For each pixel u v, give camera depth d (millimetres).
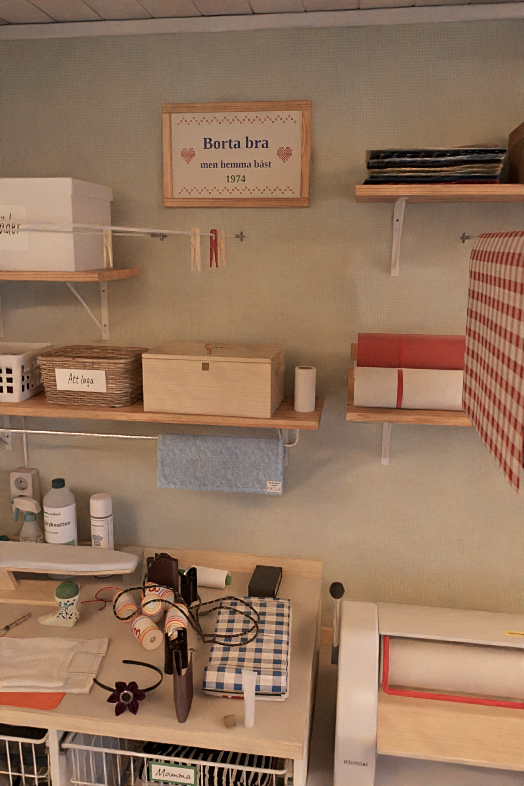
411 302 1603
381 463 1692
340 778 1309
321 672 1701
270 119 1552
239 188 1596
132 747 1785
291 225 1608
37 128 1653
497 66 1467
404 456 1687
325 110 1541
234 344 1647
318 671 1705
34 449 1845
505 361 963
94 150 1643
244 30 1526
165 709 1274
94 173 1655
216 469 1529
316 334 1655
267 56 1536
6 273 1447
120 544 1856
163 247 1668
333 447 1711
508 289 963
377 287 1608
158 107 1598
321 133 1553
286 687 1292
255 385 1467
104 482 1833
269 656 1379
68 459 1835
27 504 1783
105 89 1608
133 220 1665
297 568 1777
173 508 1817
